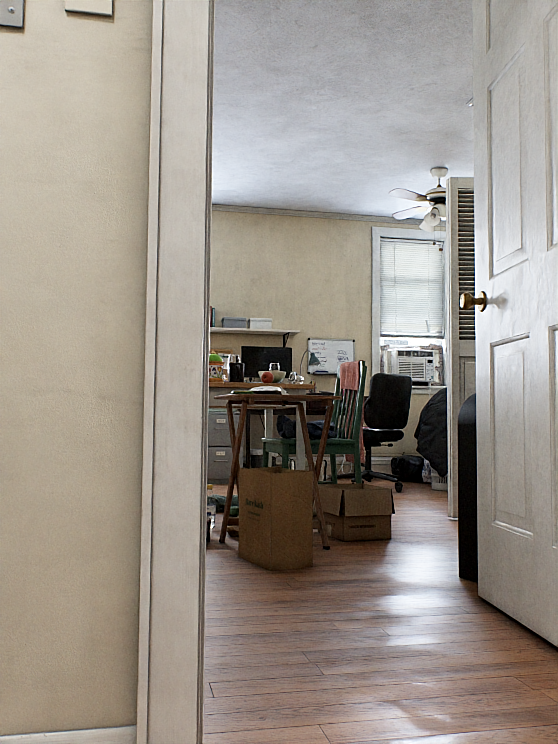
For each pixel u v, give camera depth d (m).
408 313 7.501
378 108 4.881
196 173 1.110
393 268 7.501
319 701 1.438
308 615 2.076
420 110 4.906
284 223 7.257
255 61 4.258
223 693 1.476
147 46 1.126
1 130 1.071
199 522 1.077
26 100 1.081
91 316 1.081
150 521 1.056
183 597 1.064
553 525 1.795
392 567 2.773
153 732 1.042
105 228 1.094
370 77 4.443
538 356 1.888
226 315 7.071
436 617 2.067
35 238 1.071
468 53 4.143
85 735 1.032
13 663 1.026
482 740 1.257
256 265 7.167
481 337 2.292
